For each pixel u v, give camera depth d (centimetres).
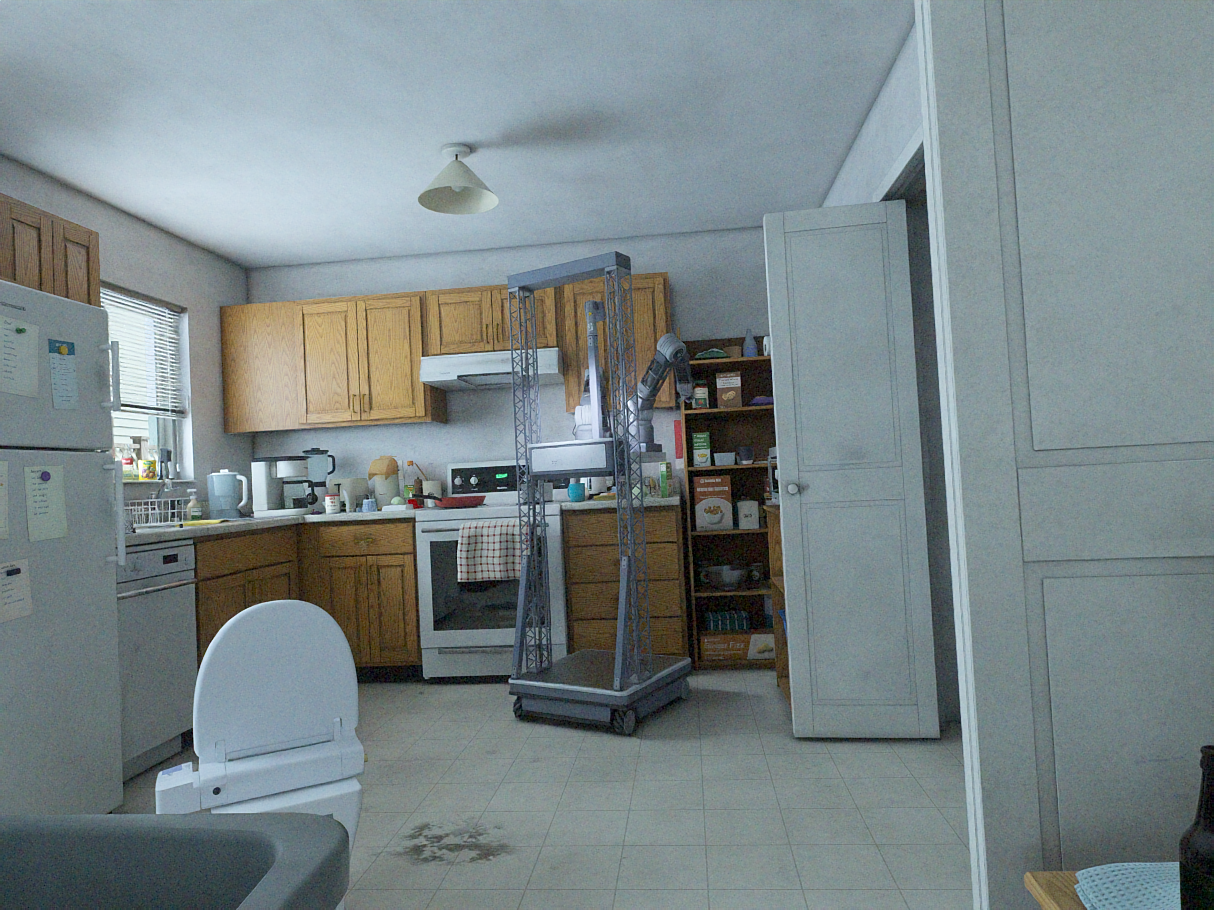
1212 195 96.6
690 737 302.5
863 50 265.3
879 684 287.2
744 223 444.5
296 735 184.7
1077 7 99.7
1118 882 81.8
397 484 452.4
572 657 368.5
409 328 438.6
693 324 454.8
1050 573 99.1
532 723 330.3
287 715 183.2
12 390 220.2
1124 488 97.5
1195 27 97.4
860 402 290.6
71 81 259.1
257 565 368.3
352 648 408.3
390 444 471.2
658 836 221.1
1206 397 96.2
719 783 256.4
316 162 332.6
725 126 318.3
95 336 252.9
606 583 395.3
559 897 191.5
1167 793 96.0
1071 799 97.8
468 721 337.7
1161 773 96.1
